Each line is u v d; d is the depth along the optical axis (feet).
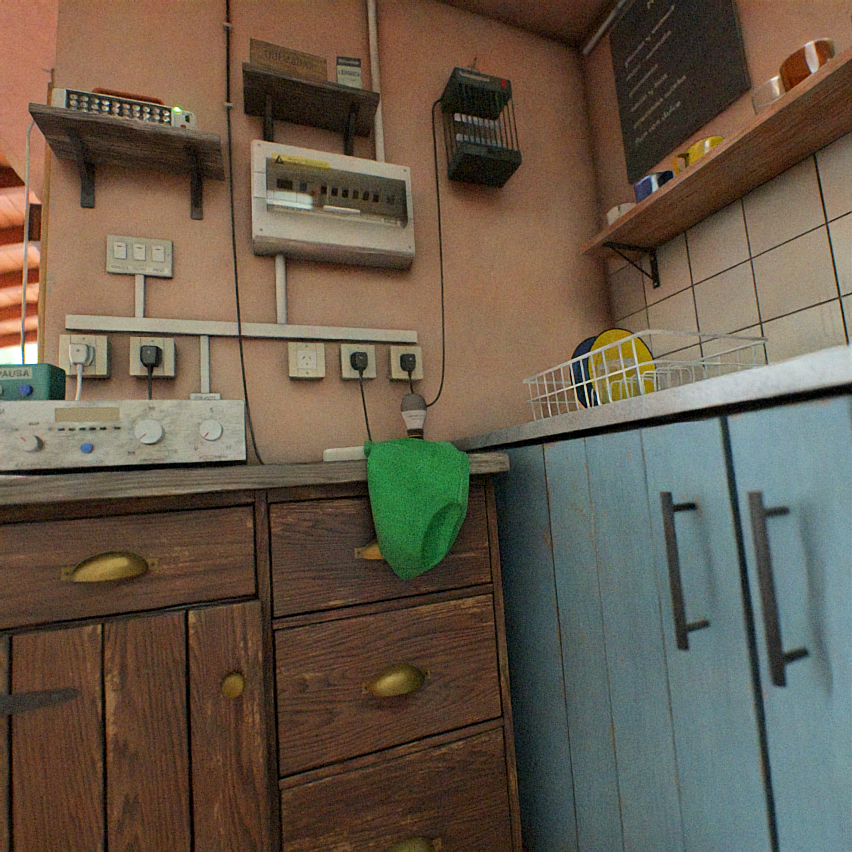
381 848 2.216
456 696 2.443
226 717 1.999
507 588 2.967
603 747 2.131
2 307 14.121
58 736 1.783
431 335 3.915
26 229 2.769
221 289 3.359
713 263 3.552
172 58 3.431
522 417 4.135
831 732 1.249
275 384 3.413
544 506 2.552
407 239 3.632
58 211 3.047
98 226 3.122
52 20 4.256
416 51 4.218
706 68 3.526
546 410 4.235
